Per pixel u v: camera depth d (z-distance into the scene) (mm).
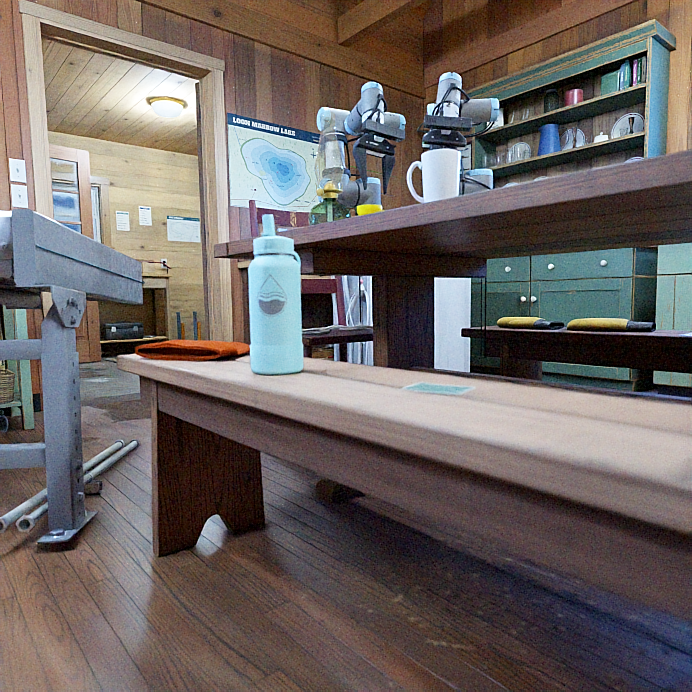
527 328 2106
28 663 851
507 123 4006
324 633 914
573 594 1020
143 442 2186
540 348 1953
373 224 1117
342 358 2312
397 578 1090
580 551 442
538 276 3396
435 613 966
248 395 813
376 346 1643
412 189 1095
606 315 3093
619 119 3379
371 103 1489
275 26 3605
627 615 951
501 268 3600
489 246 1466
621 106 3343
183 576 1112
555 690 773
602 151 3390
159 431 1179
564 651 857
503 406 616
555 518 457
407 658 847
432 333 1735
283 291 891
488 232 1148
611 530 421
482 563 1145
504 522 498
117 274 1783
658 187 698
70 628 941
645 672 806
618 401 631
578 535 442
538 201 828
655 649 859
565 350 1879
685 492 358
